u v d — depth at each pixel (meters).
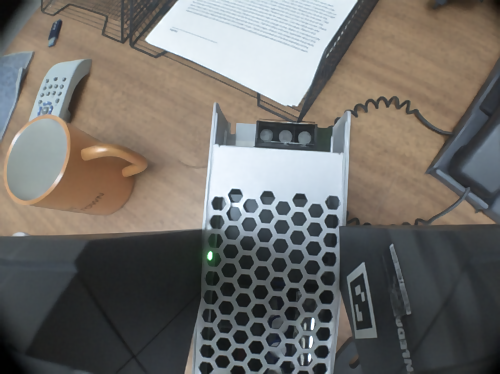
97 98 0.324
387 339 0.060
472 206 0.226
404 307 0.052
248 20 0.300
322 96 0.274
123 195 0.272
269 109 0.274
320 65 0.226
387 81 0.266
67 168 0.195
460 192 0.219
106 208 0.263
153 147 0.293
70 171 0.199
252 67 0.285
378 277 0.067
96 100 0.324
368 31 0.282
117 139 0.304
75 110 0.327
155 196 0.280
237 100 0.289
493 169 0.188
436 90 0.255
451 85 0.254
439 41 0.266
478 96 0.234
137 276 0.054
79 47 0.354
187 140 0.288
